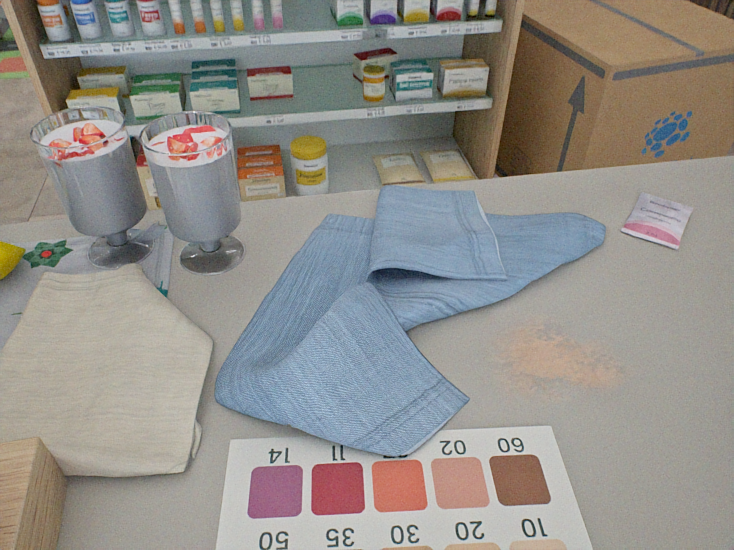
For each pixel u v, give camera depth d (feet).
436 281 1.542
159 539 1.077
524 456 1.203
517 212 1.861
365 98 5.758
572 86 5.748
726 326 1.492
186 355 1.356
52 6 4.771
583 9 6.355
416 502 1.127
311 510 1.114
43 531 1.014
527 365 1.388
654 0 6.602
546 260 1.619
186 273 1.631
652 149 6.064
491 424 1.268
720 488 1.160
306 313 1.504
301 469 1.178
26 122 8.517
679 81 5.584
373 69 5.626
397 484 1.155
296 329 1.462
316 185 6.130
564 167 6.150
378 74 5.566
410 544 1.067
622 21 6.070
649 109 5.685
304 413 1.195
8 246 1.509
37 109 8.831
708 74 5.655
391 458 1.198
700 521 1.109
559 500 1.132
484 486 1.153
